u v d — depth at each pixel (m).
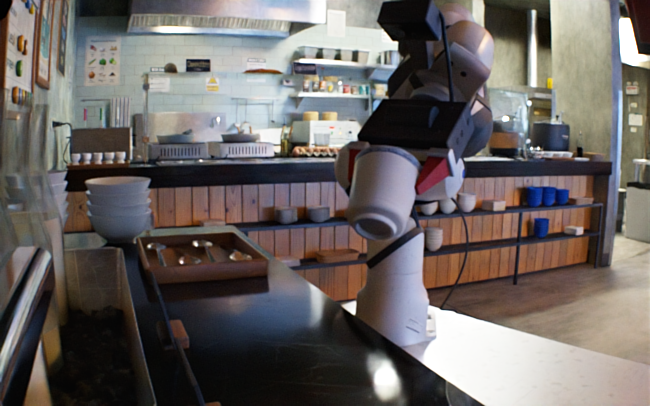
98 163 2.629
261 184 3.086
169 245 1.071
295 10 4.568
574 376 0.859
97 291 0.646
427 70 0.676
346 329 0.680
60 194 1.053
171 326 0.624
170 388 0.500
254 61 5.465
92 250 0.641
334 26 5.767
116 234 1.087
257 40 5.447
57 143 2.986
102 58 4.819
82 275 0.637
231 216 3.039
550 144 4.250
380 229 0.584
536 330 2.897
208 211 2.997
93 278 0.643
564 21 4.410
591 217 4.318
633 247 4.951
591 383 0.826
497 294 3.581
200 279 0.867
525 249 4.010
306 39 5.663
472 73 0.643
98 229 1.086
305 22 4.679
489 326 1.124
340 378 0.541
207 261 0.966
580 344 2.655
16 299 0.071
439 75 0.671
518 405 0.775
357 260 3.227
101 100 4.832
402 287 1.025
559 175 3.800
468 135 0.655
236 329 0.668
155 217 2.860
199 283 0.858
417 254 1.031
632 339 2.657
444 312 1.219
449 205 3.460
